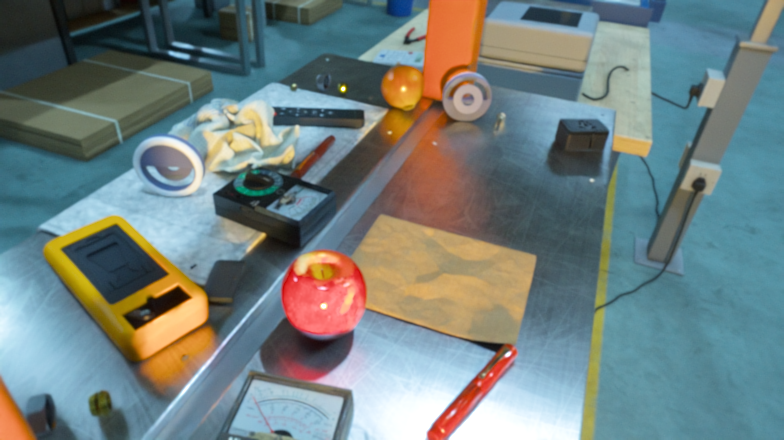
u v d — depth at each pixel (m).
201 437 0.434
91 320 0.527
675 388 1.429
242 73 3.005
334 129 0.885
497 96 1.052
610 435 1.303
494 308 0.572
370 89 1.042
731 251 1.943
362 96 1.012
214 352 0.504
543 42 1.209
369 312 0.558
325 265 0.508
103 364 0.486
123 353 0.482
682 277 1.807
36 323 0.520
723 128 1.561
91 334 0.513
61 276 0.533
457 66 0.965
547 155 0.864
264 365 0.495
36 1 2.620
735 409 1.386
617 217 2.079
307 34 3.688
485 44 1.259
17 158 2.165
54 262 0.540
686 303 1.703
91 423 0.438
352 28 3.862
